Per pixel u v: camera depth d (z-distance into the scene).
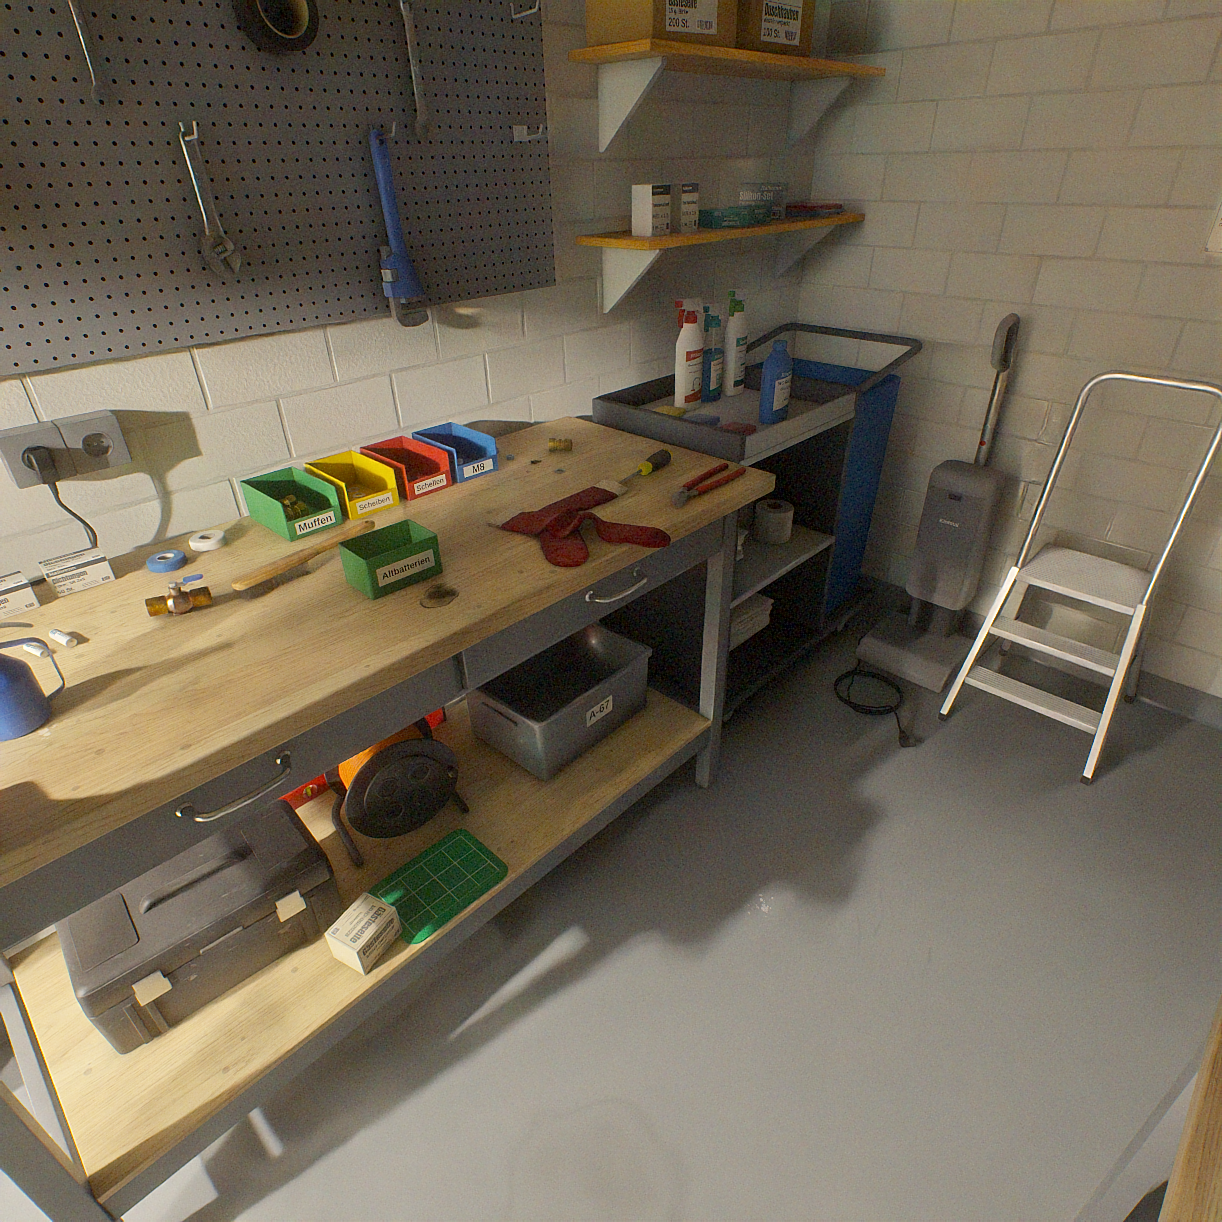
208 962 1.239
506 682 1.912
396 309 1.468
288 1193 1.248
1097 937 1.623
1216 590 2.064
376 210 1.411
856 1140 1.299
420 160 1.437
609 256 1.860
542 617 1.278
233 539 1.348
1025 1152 1.278
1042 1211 1.207
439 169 1.471
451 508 1.449
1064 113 1.891
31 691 0.888
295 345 1.412
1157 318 1.923
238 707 0.929
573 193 1.747
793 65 1.790
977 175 2.075
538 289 1.772
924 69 2.064
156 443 1.300
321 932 1.382
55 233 1.088
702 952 1.611
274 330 1.355
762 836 1.882
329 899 1.369
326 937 1.313
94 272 1.137
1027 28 1.877
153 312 1.210
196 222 1.209
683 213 1.779
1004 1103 1.344
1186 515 1.803
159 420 1.292
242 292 1.295
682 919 1.682
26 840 0.751
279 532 1.353
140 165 1.132
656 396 2.130
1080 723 1.990
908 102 2.124
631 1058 1.424
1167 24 1.702
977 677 2.168
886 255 2.326
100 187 1.107
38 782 0.822
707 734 1.924
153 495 1.327
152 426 1.288
